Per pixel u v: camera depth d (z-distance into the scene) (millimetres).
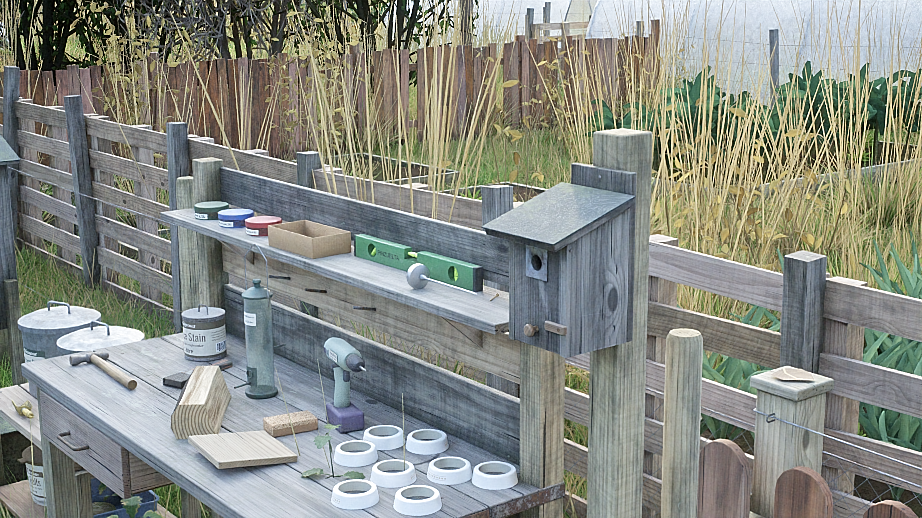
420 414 2938
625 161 2199
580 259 2121
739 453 1894
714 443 1921
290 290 3342
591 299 2154
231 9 16014
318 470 2632
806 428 1854
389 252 2876
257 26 17131
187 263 4014
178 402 2881
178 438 2836
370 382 3092
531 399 2533
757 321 4459
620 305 2200
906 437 4035
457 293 2643
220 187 3592
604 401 2319
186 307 4048
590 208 2148
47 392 3252
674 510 2419
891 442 4379
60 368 3348
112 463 2955
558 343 2150
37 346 4147
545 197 2244
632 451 2342
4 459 4503
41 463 4128
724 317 6193
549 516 2584
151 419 2963
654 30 15044
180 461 2709
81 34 15869
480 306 2541
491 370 2699
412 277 2661
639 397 2328
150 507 3932
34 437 3872
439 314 2552
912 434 4029
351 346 2851
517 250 2201
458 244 2736
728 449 1900
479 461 2697
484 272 2677
